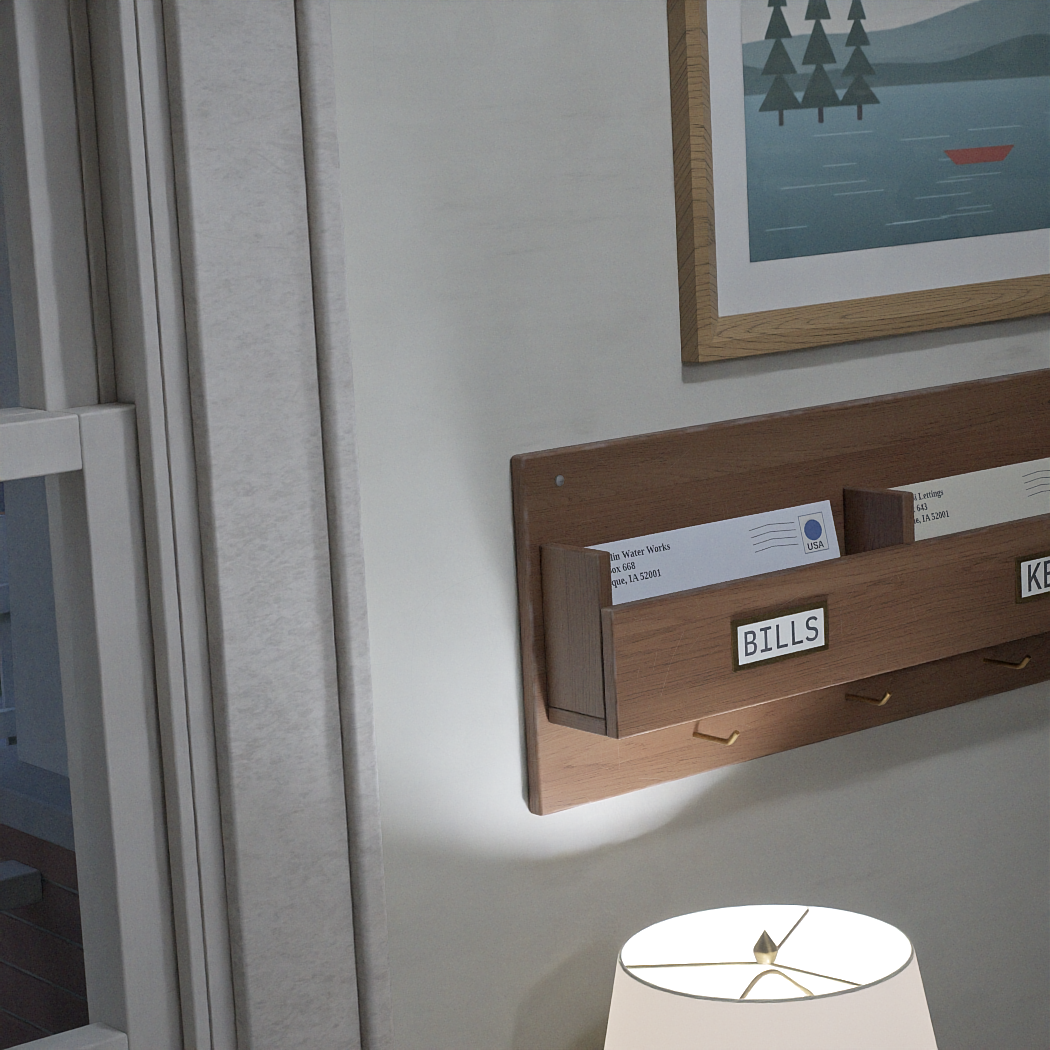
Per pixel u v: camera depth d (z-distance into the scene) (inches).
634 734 69.60
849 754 79.50
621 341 72.47
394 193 67.38
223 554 64.50
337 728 67.07
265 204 64.27
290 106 64.44
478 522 70.05
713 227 73.47
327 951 67.55
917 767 81.38
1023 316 82.36
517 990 72.43
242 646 65.09
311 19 64.12
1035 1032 86.04
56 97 64.03
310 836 66.89
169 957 66.49
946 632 76.59
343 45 66.01
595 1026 74.30
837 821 79.46
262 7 63.68
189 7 62.46
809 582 72.99
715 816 76.36
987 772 83.38
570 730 71.97
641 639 69.42
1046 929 85.88
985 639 77.64
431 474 68.95
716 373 74.73
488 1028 71.93
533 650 70.93
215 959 66.29
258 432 64.78
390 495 68.22
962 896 83.23
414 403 68.40
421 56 67.49
